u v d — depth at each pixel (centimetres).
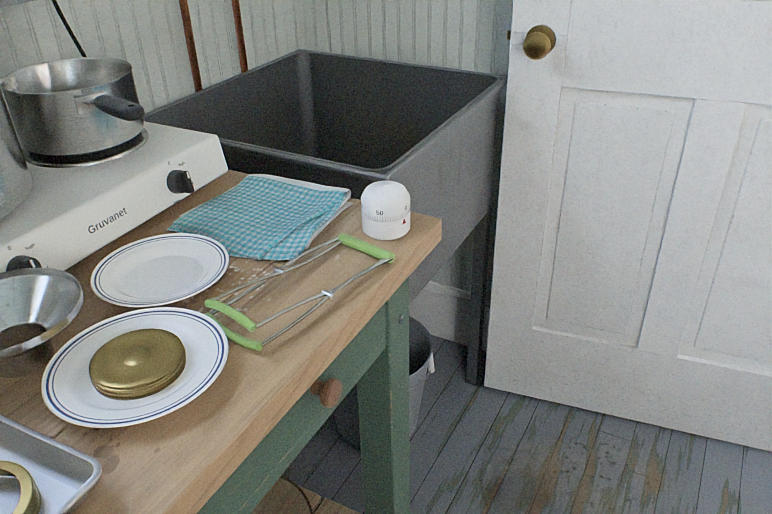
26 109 81.1
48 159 85.1
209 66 138.9
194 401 58.3
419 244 81.2
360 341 81.6
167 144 90.7
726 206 134.0
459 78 143.3
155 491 50.1
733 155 128.5
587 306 156.8
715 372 153.1
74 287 64.7
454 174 125.6
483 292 166.4
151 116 122.8
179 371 59.8
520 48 130.8
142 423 56.1
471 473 156.6
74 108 81.3
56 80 93.0
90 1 110.5
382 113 157.0
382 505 109.3
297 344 64.7
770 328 143.7
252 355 63.5
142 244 78.1
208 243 78.0
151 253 77.5
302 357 63.1
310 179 106.0
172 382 59.0
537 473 156.2
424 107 150.9
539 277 157.8
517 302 162.1
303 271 76.0
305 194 89.8
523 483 153.9
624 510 147.1
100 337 63.6
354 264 77.0
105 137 84.9
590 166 139.0
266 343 63.4
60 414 54.7
